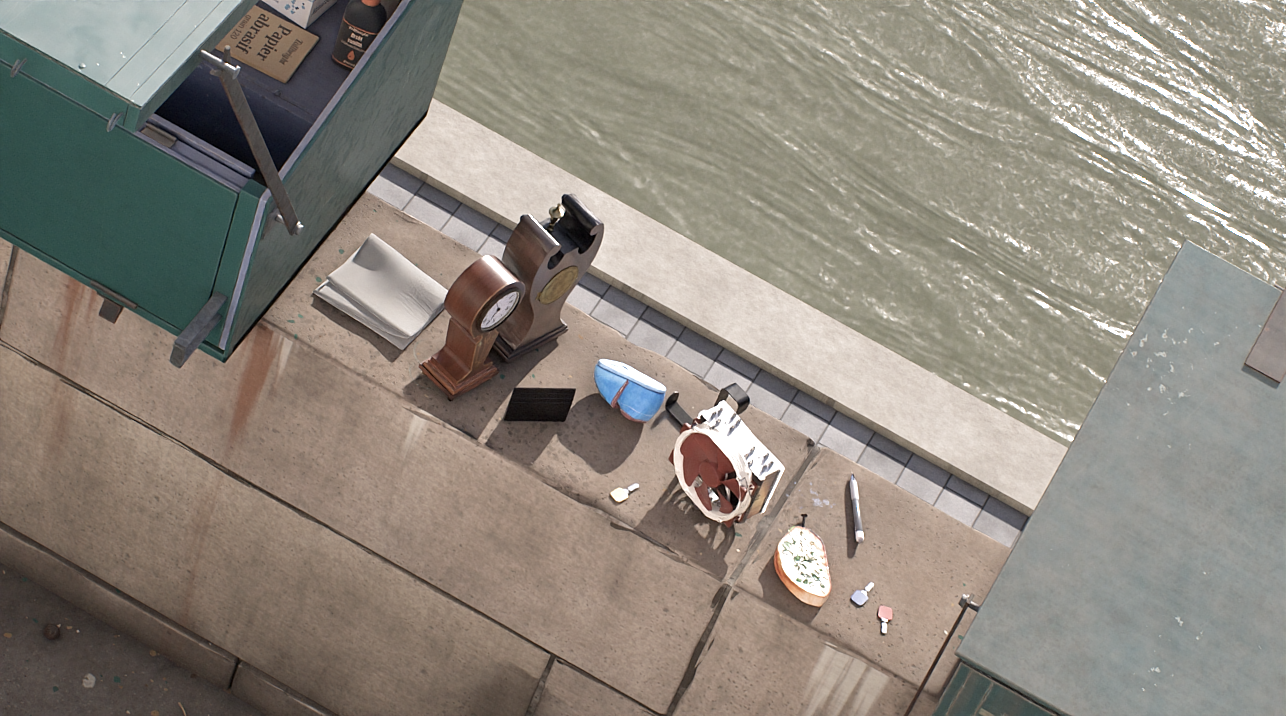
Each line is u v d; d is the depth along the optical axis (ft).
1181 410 18.485
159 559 21.094
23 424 20.872
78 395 20.508
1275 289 18.888
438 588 20.237
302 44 19.905
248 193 18.365
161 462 20.552
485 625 20.237
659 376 19.960
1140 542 18.114
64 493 21.097
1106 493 18.210
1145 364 18.576
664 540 19.282
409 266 19.843
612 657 19.933
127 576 21.321
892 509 19.790
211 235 18.665
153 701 21.357
